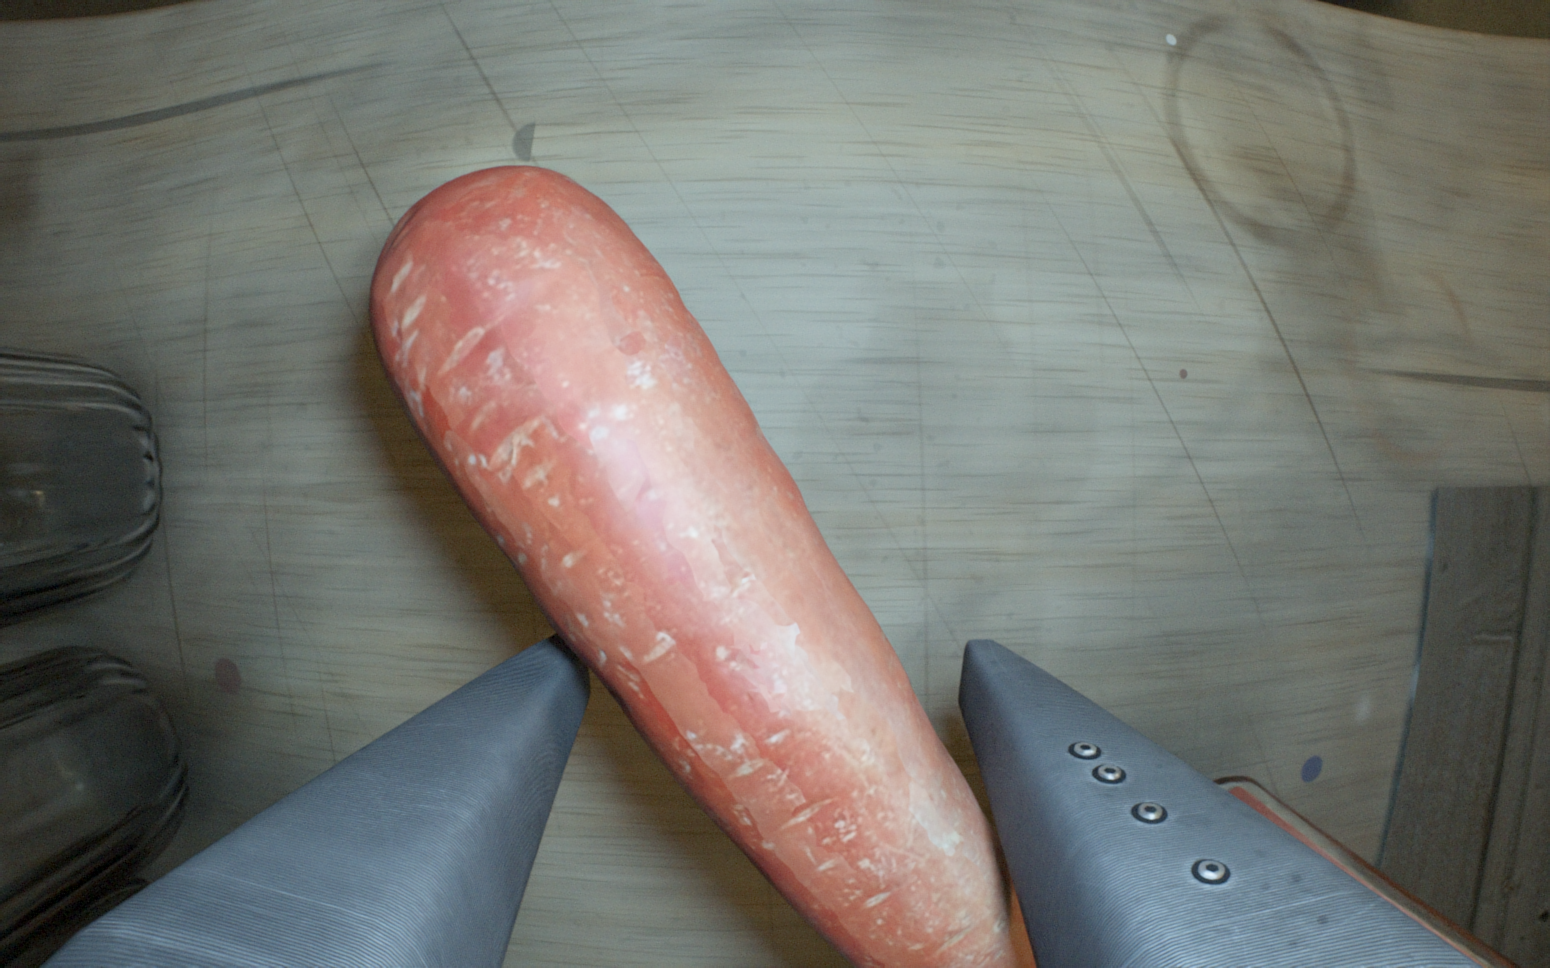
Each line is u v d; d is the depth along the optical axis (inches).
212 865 2.07
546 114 6.53
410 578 6.76
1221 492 6.88
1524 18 39.82
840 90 6.58
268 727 6.82
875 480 6.80
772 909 7.04
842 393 6.75
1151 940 2.05
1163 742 7.03
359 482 6.70
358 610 6.77
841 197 6.64
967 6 6.54
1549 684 7.09
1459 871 7.22
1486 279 6.82
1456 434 6.92
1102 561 6.89
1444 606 6.97
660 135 6.57
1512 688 7.08
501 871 2.90
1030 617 6.91
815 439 6.77
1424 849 7.18
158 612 6.72
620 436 3.38
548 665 4.06
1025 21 6.56
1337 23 6.60
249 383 6.61
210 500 6.67
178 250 6.49
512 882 3.02
